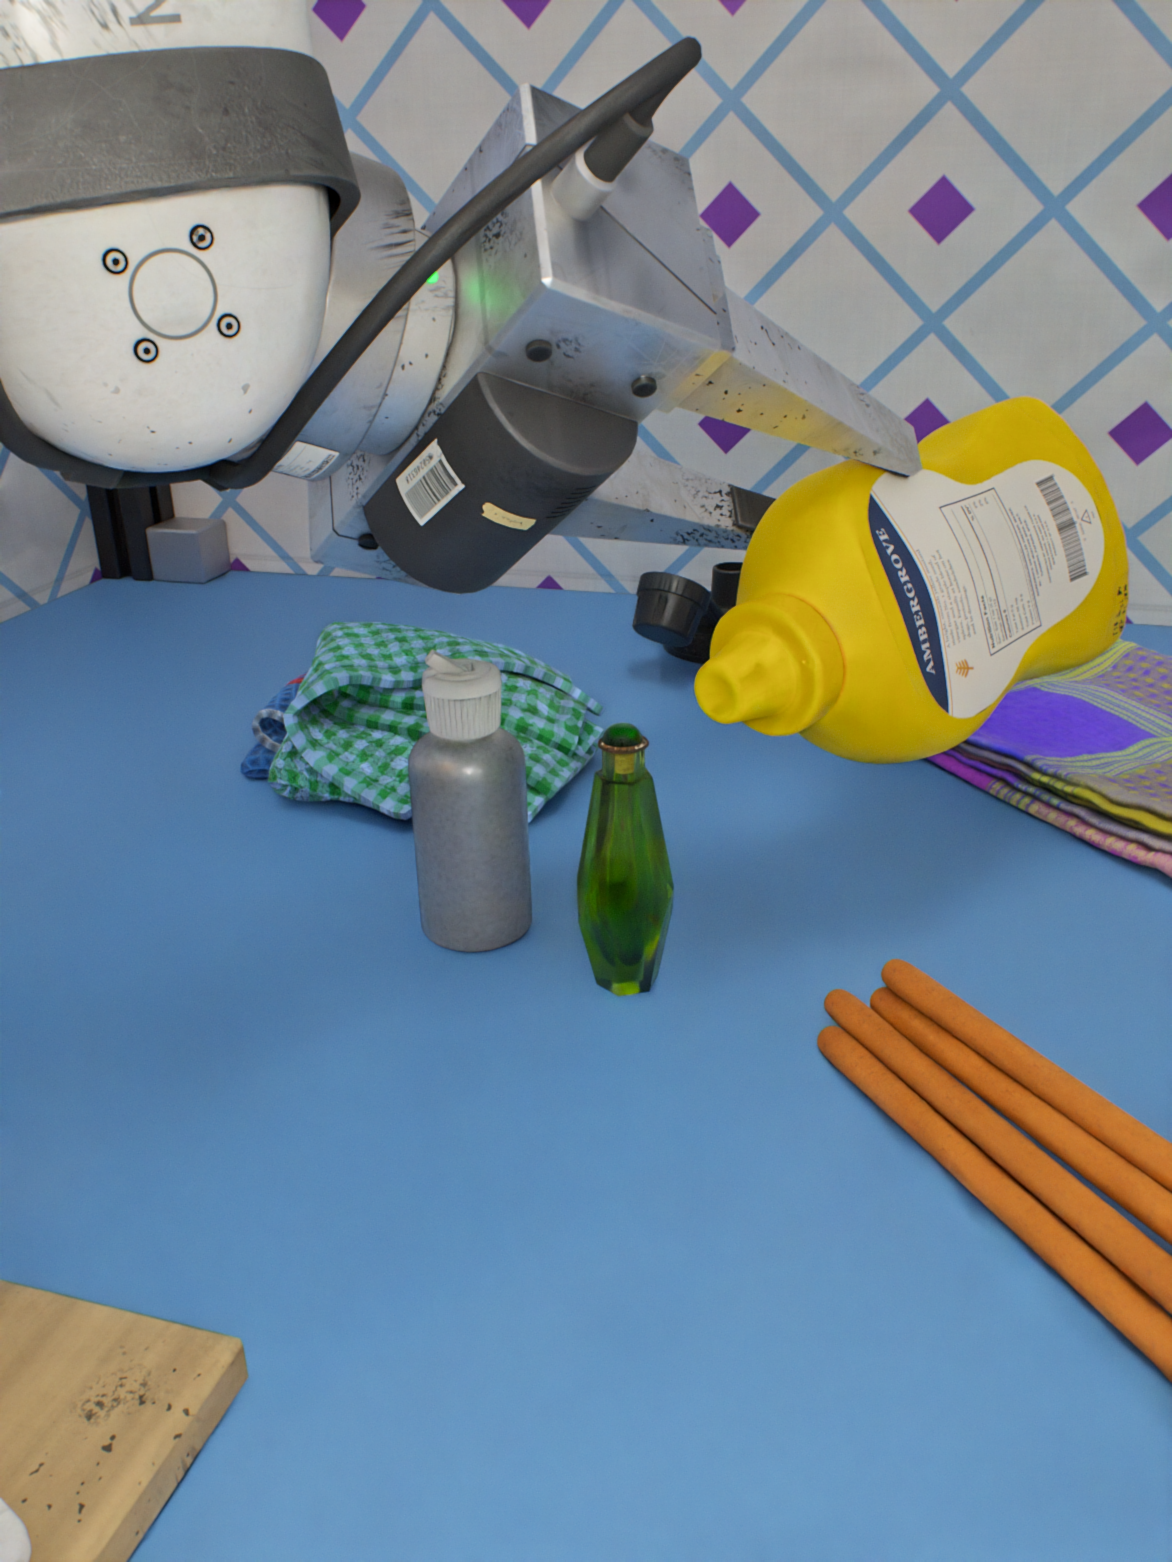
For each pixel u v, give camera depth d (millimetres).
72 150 215
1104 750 577
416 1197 351
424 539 349
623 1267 326
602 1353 302
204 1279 327
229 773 610
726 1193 349
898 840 529
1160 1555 255
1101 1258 303
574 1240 335
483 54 756
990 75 686
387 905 494
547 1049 409
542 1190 352
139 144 218
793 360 370
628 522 416
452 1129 376
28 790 599
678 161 332
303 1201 351
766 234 748
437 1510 268
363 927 480
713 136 736
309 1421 288
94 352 238
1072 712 610
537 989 439
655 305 306
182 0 220
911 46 692
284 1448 282
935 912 477
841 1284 319
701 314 315
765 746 620
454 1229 340
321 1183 357
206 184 224
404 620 817
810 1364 298
